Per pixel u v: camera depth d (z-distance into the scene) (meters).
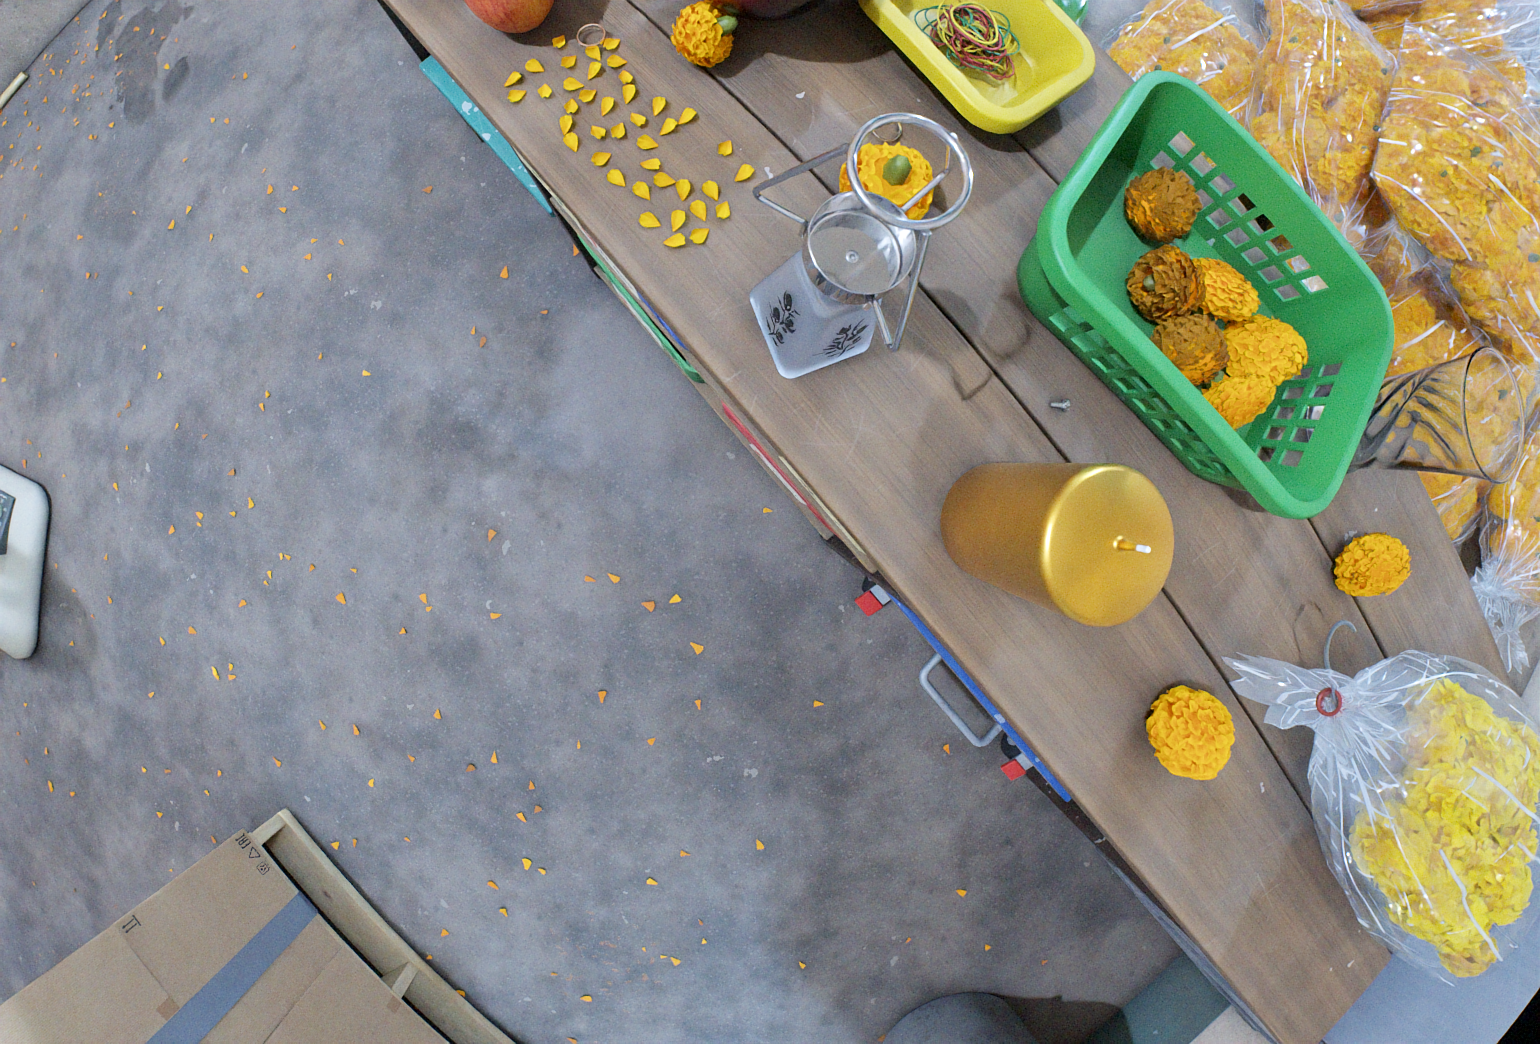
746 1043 0.712
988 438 0.308
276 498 0.862
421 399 0.878
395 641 0.826
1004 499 0.237
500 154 0.706
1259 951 0.248
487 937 0.751
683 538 0.840
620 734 0.801
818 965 0.734
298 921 0.626
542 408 0.872
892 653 0.809
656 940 0.748
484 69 0.348
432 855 0.774
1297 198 0.248
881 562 0.301
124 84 1.003
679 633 0.821
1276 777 0.269
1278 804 0.266
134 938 0.430
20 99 1.024
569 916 0.757
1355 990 0.232
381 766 0.797
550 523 0.848
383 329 0.896
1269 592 0.288
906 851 0.761
